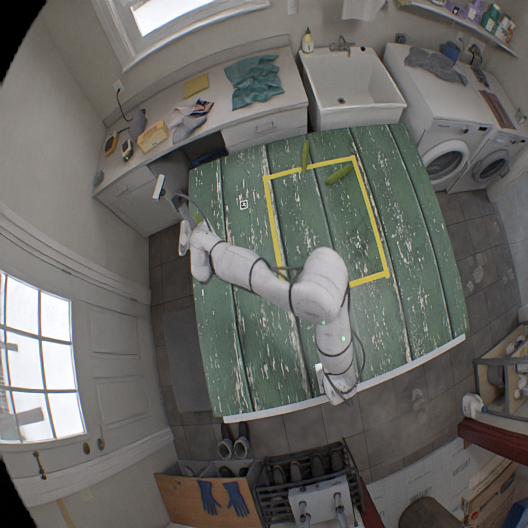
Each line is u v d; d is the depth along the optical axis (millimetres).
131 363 1386
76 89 726
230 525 1092
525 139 1200
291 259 1160
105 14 467
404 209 1218
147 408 1431
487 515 1293
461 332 1080
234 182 1249
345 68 1487
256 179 1250
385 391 1733
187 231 675
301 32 1254
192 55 1154
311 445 1649
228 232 1189
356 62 1441
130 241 1653
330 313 423
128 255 1602
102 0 357
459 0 833
